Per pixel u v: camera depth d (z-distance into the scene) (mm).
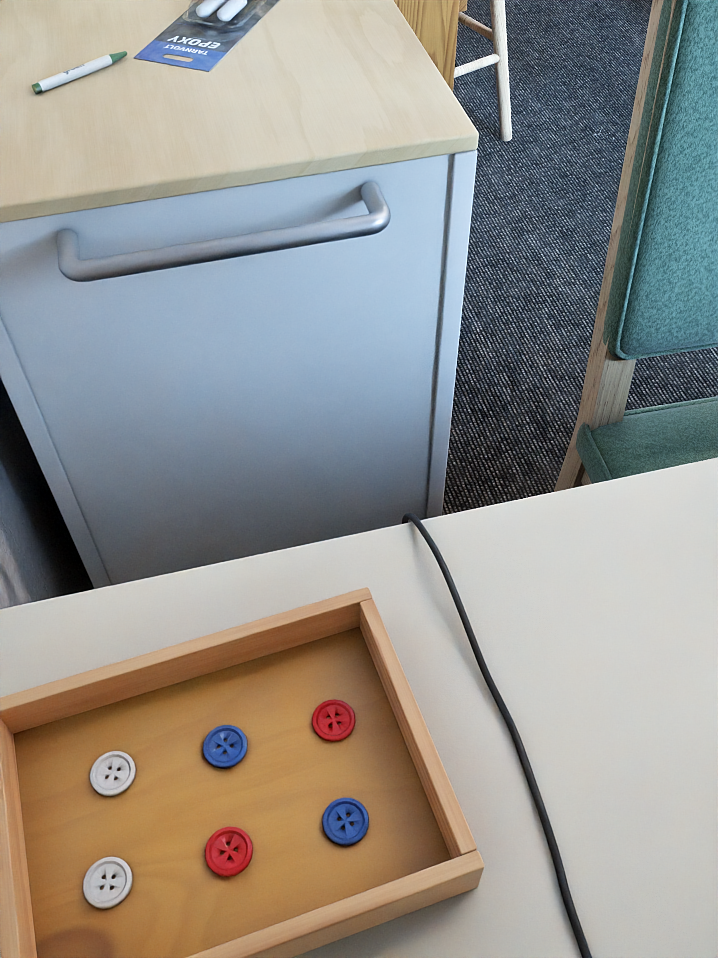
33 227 681
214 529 1014
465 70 2009
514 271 1875
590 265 1883
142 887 404
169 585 511
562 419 1606
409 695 433
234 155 693
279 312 800
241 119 727
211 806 426
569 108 2289
